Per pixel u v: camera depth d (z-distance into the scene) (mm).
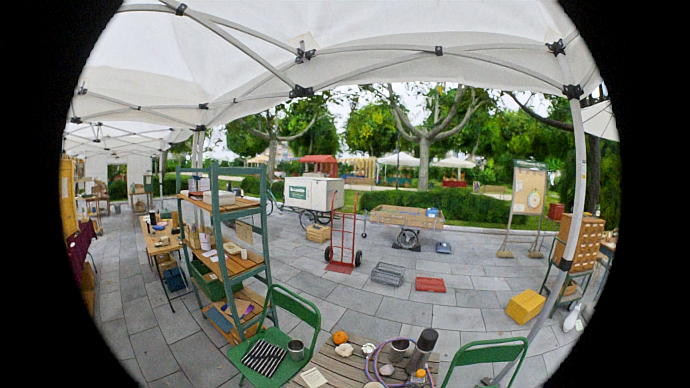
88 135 1025
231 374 688
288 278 2195
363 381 463
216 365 714
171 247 1089
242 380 638
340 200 4495
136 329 561
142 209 2934
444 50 581
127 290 900
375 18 656
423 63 680
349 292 1981
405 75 728
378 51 765
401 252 3147
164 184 6245
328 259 2732
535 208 2183
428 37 644
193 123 1513
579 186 319
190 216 4263
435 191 5013
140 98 893
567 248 354
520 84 482
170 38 669
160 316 896
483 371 617
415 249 3149
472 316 1291
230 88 1329
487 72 558
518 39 416
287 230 4177
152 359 416
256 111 1216
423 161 6599
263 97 1071
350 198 8739
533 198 2208
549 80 351
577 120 291
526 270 1778
